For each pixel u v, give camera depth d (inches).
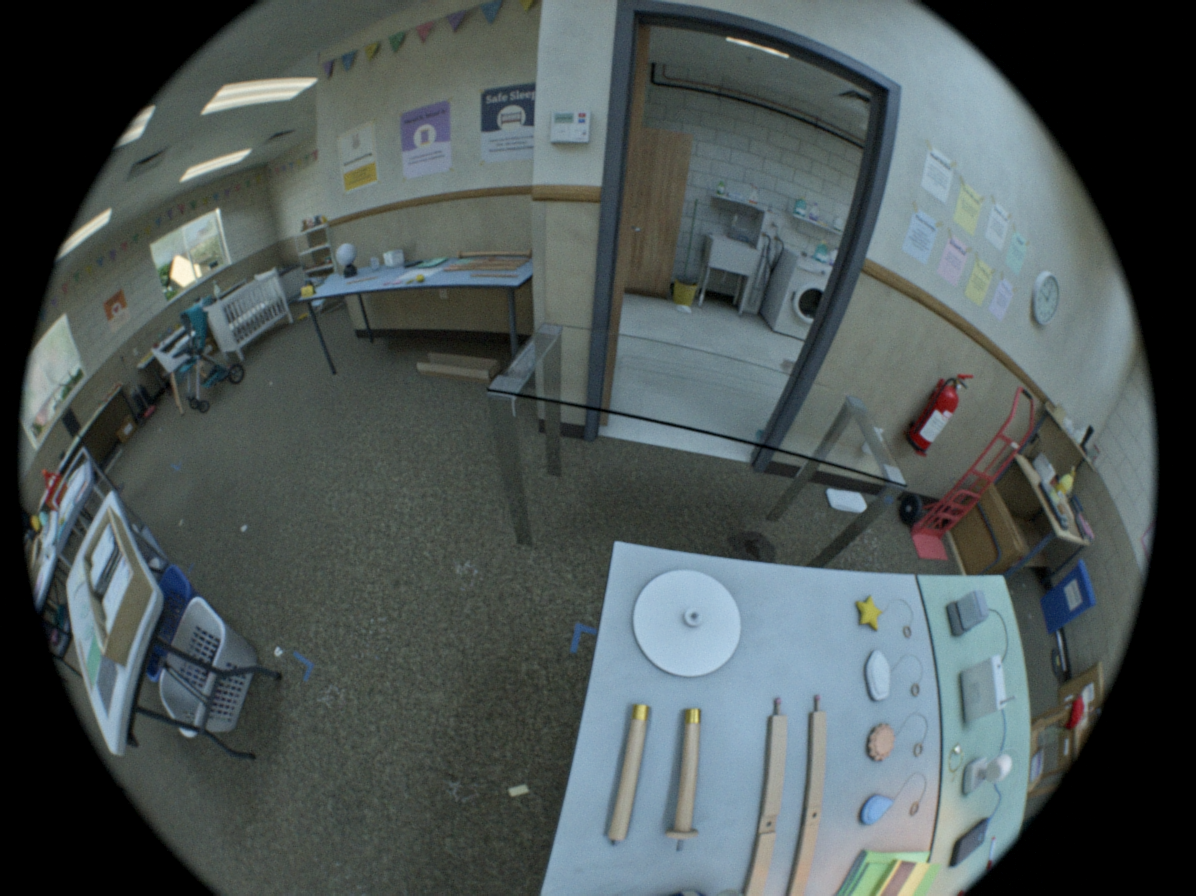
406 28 24.03
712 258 120.91
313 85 37.44
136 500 41.53
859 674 15.09
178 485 50.52
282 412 74.71
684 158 92.56
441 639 41.52
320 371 90.27
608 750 13.34
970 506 45.21
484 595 47.11
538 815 25.83
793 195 103.59
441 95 44.33
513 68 39.65
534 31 30.89
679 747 13.38
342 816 19.17
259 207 112.78
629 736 13.49
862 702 13.64
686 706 15.04
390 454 65.69
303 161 101.97
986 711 7.56
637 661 16.94
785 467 66.09
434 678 37.40
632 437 73.45
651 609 18.88
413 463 64.37
